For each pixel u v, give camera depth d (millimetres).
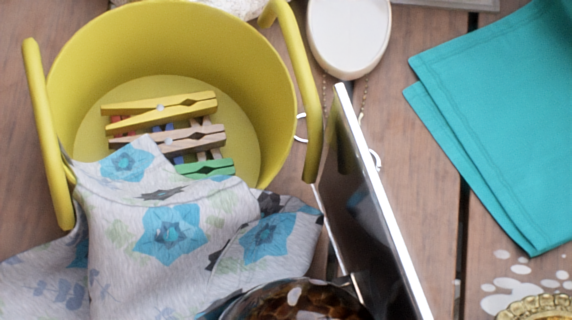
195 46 925
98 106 934
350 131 798
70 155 910
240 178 845
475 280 910
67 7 968
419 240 918
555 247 925
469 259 916
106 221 827
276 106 899
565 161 948
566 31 975
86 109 928
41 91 822
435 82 965
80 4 970
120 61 925
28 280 874
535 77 974
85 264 880
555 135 956
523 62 978
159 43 924
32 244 893
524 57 980
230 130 935
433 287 905
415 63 971
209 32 912
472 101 961
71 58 884
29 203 905
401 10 992
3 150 919
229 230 840
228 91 943
